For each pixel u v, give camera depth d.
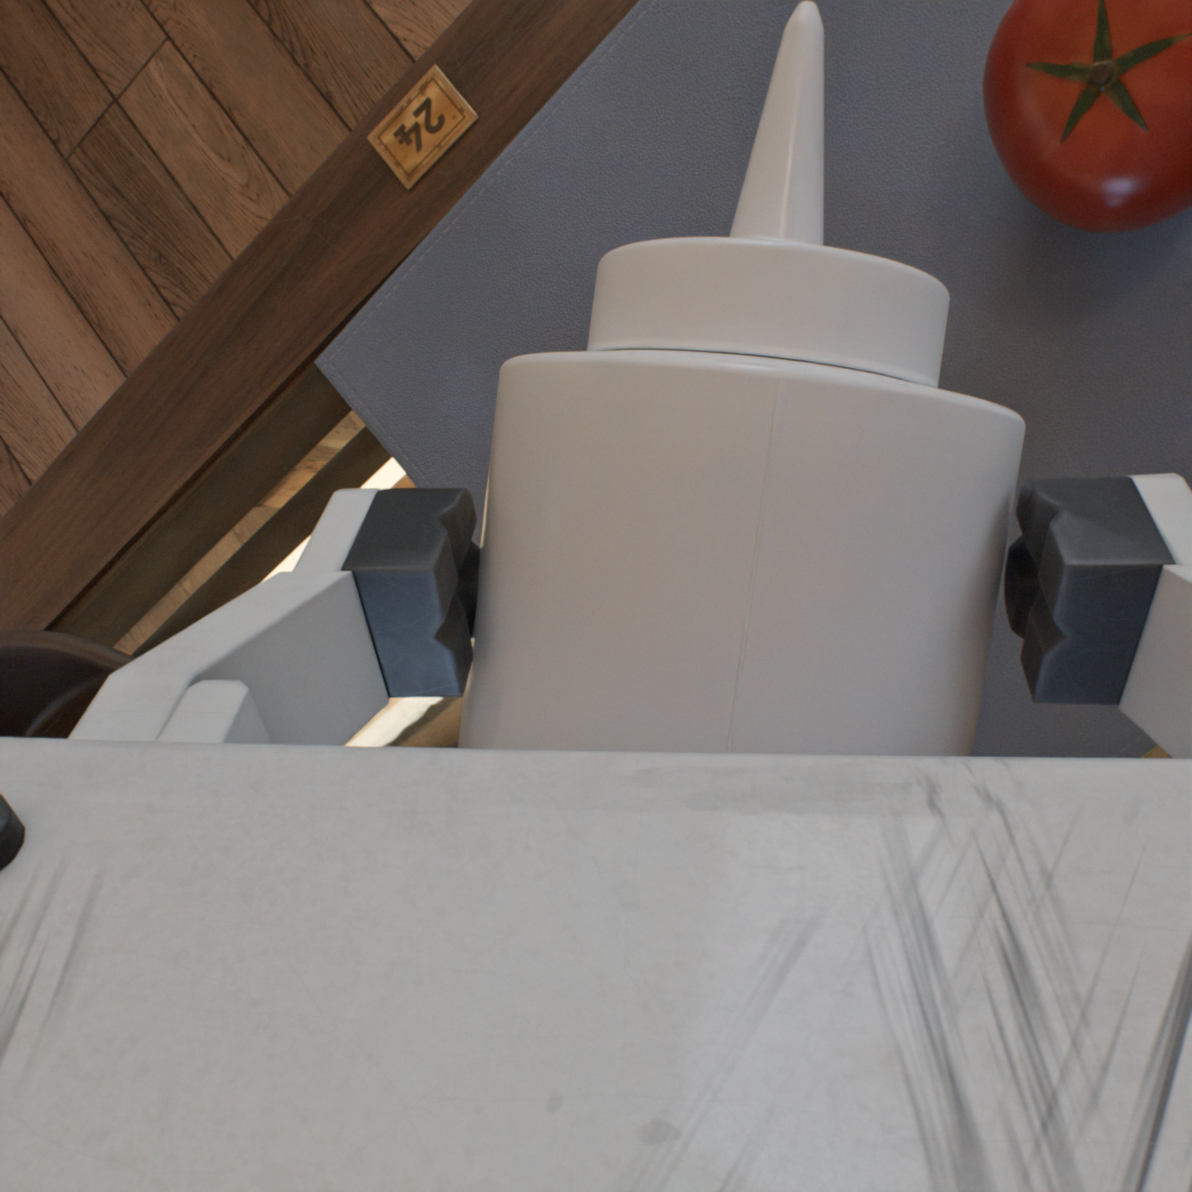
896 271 0.106
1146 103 0.220
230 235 1.612
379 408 0.342
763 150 0.118
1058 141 0.231
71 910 0.063
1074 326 0.274
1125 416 0.271
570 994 0.056
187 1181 0.050
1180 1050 0.050
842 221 0.291
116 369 1.698
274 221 0.354
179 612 0.458
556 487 0.104
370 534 0.108
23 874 0.065
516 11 0.321
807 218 0.117
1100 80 0.221
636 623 0.099
